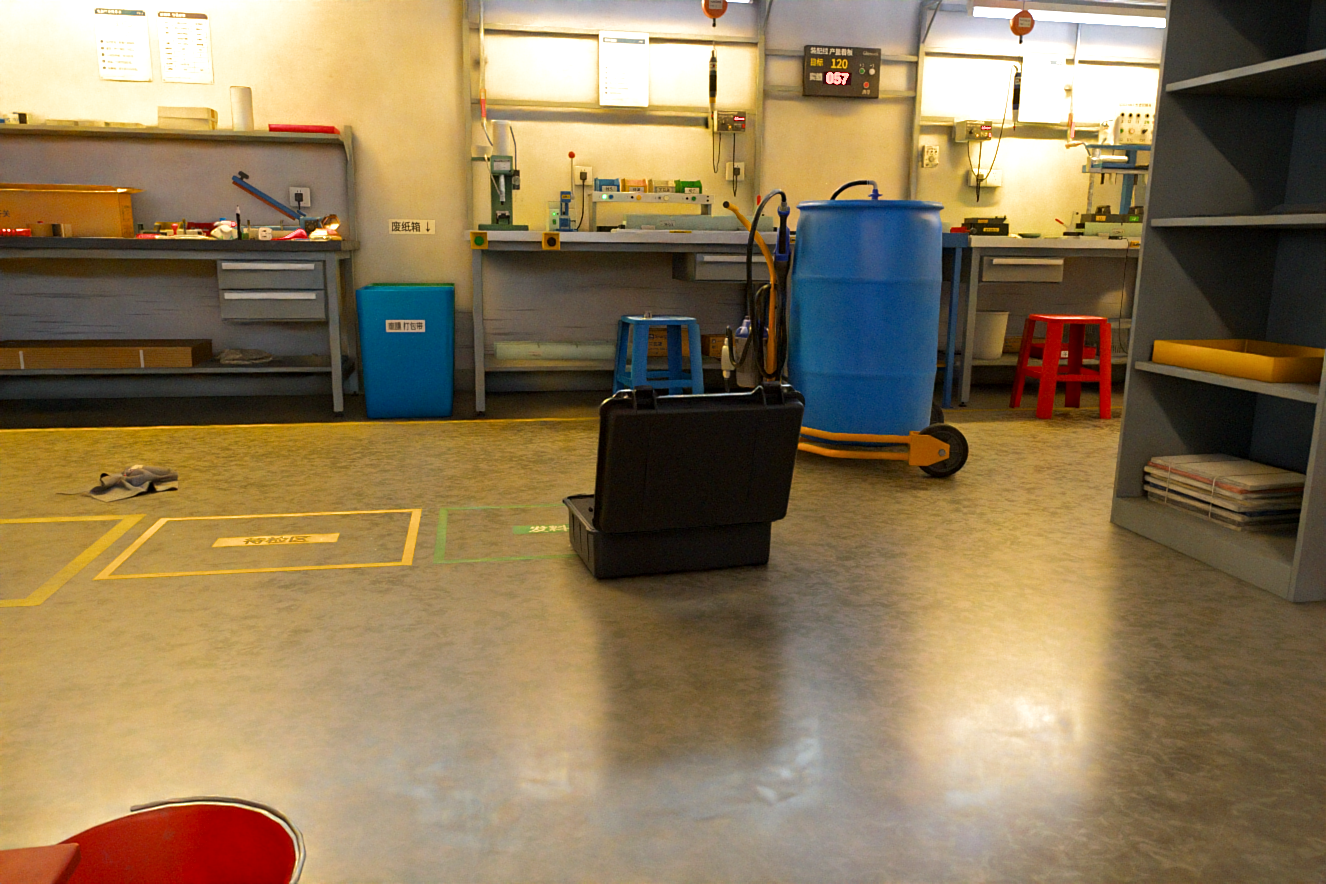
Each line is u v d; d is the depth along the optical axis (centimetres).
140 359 419.9
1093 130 527.7
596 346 469.6
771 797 136.3
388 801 134.1
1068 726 157.5
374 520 267.4
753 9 481.9
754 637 191.4
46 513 270.0
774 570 230.8
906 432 333.9
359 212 466.8
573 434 389.4
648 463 205.9
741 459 212.7
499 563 233.2
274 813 90.0
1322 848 126.3
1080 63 518.8
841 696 167.0
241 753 146.1
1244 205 261.9
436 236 475.6
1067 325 548.0
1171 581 226.7
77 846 59.7
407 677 172.1
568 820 130.3
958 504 291.6
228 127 449.0
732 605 208.2
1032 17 457.2
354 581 219.8
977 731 155.5
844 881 118.5
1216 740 153.7
